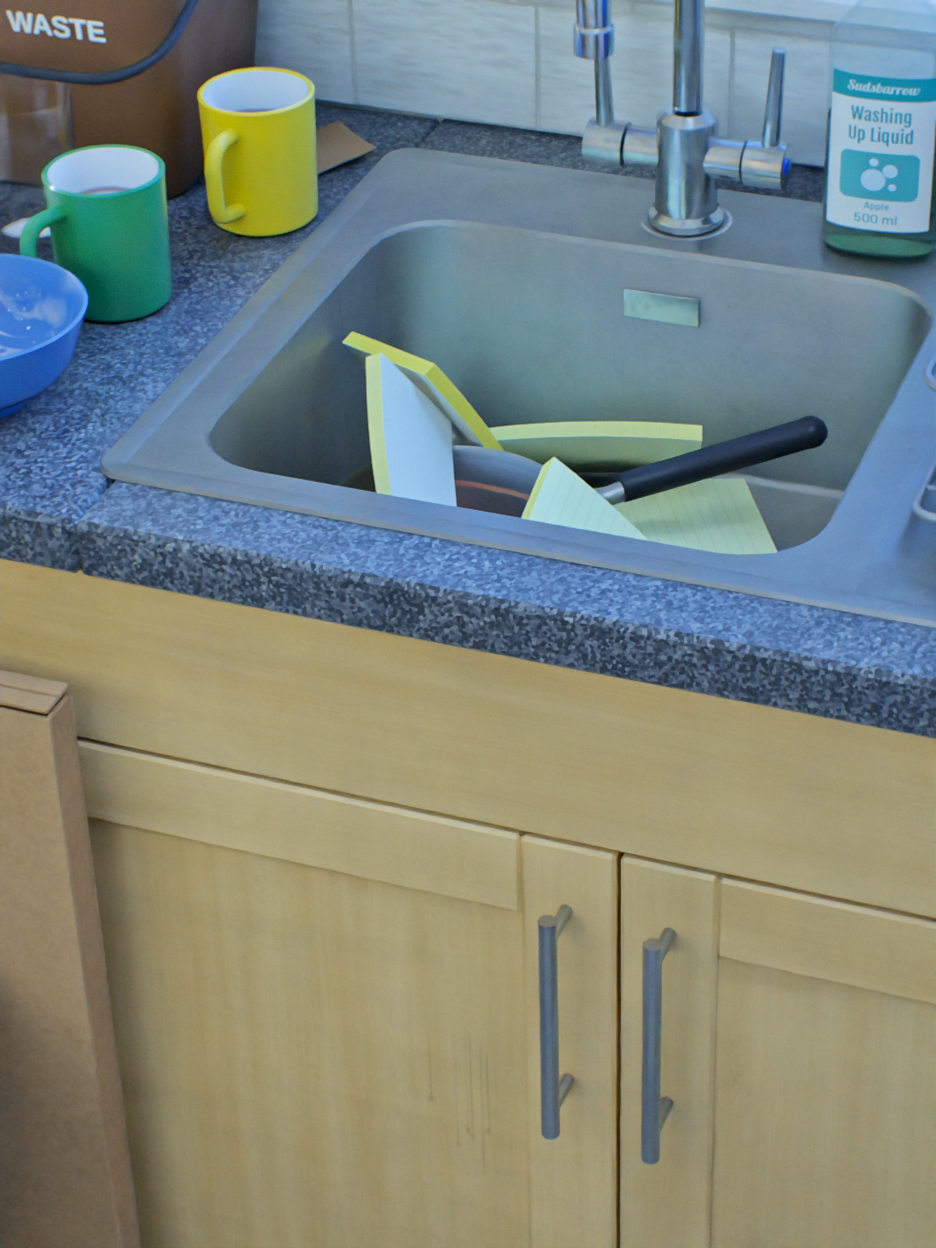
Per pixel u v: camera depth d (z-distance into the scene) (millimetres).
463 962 1872
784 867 1727
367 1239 2052
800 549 1706
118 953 1987
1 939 1902
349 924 1891
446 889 1836
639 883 1775
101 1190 2003
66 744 1807
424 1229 2025
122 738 1869
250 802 1858
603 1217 1945
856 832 1693
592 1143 1911
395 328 2107
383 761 1798
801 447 1961
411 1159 1991
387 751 1792
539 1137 1926
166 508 1769
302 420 1987
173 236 2077
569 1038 1867
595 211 2086
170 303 1992
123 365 1920
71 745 1814
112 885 1953
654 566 1693
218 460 1811
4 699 1785
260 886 1902
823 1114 1829
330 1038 1956
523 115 2202
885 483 1764
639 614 1657
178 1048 2017
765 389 2056
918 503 1717
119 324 1968
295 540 1734
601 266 2055
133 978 1995
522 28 2163
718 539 2009
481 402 2148
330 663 1771
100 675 1846
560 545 1715
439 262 2096
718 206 2066
